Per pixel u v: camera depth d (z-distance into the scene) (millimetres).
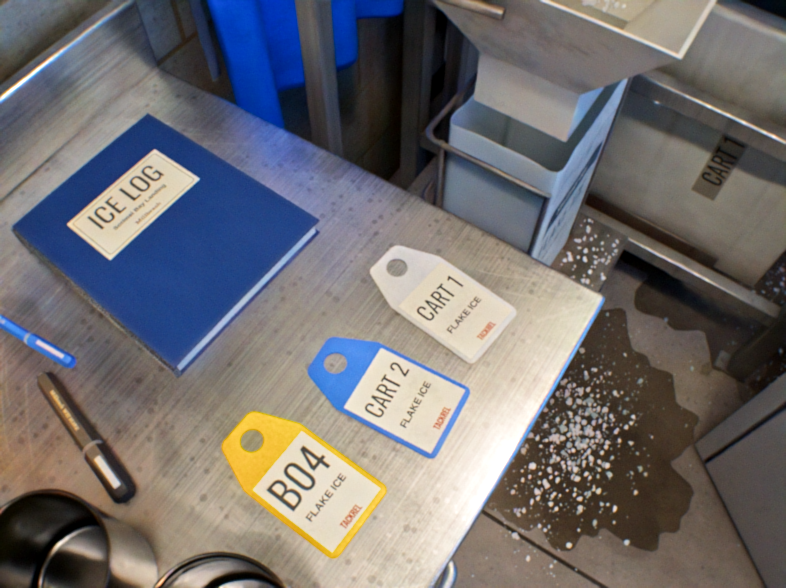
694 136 1152
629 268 1638
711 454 1328
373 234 622
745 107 1044
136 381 548
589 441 1410
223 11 755
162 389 545
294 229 604
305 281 597
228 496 498
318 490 498
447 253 610
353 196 646
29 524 430
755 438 1161
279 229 604
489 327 567
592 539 1301
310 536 480
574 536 1305
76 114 686
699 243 1337
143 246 597
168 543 479
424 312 576
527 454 1399
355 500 493
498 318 572
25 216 620
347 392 539
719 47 995
